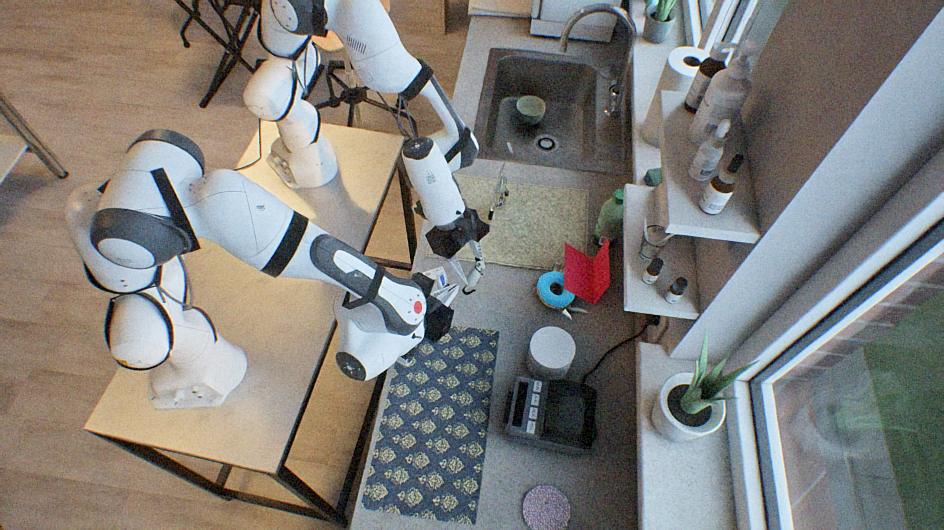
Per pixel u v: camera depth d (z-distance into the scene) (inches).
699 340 41.56
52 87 122.79
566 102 80.51
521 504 45.17
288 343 53.34
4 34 132.58
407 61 43.90
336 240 33.98
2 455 80.42
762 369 39.64
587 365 51.77
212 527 75.95
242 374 51.28
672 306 39.06
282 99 51.66
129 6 139.34
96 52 129.49
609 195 62.86
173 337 39.17
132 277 34.67
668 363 44.39
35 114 118.15
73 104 119.98
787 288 34.36
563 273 56.14
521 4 80.92
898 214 25.94
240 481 79.24
